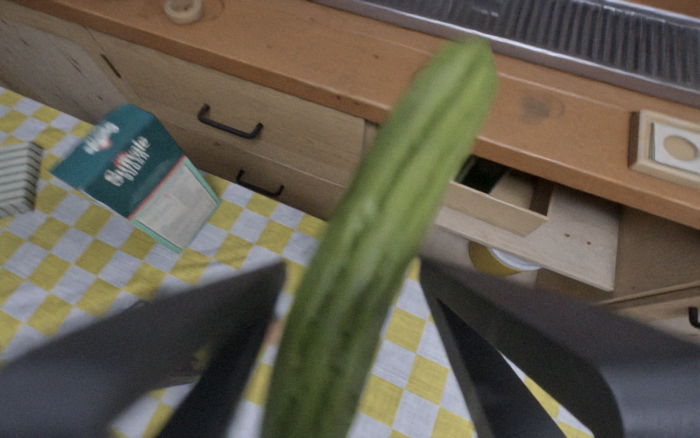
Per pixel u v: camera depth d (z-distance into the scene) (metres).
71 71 0.739
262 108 0.546
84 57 0.656
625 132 0.401
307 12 0.495
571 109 0.416
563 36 0.447
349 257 0.097
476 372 0.078
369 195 0.100
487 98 0.112
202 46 0.462
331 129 0.519
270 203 0.443
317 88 0.437
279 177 0.769
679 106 0.419
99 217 0.434
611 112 0.414
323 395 0.092
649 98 0.424
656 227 0.633
